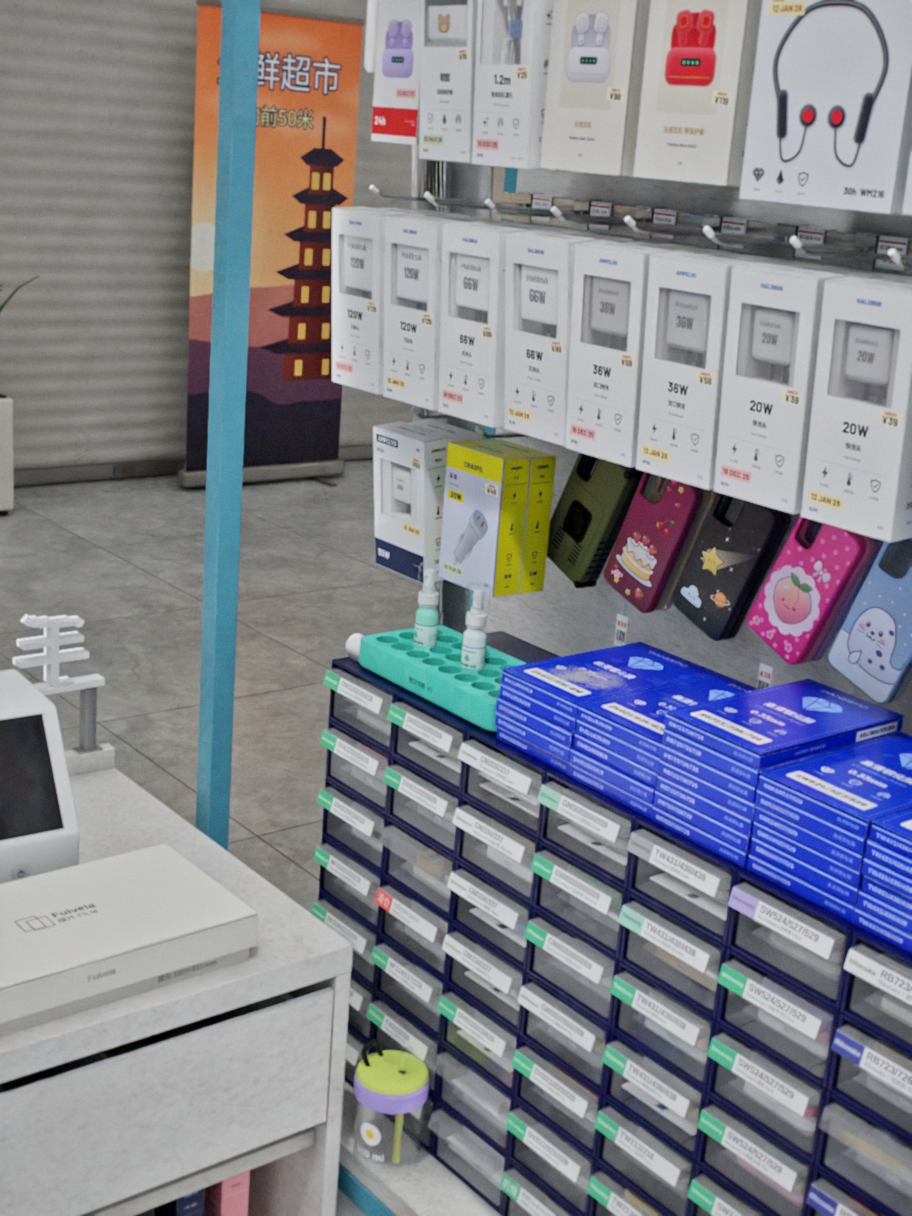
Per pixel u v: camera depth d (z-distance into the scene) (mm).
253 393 6975
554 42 1442
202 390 6812
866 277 1260
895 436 1192
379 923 1706
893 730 1376
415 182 1917
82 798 1845
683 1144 1382
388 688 1640
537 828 1478
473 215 1920
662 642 1764
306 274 6978
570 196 1792
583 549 1699
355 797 1712
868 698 1553
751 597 1548
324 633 5107
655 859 1340
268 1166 1719
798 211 1547
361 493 7081
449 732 1628
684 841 1334
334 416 7278
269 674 4692
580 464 1701
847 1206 1304
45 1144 1397
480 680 1588
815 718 1355
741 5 1271
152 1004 1433
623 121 1388
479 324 1552
